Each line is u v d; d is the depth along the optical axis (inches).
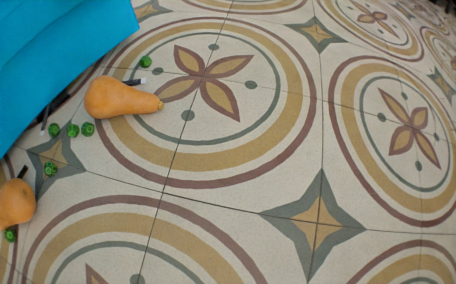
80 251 10.82
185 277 10.50
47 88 13.07
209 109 14.74
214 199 12.28
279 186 12.55
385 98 15.47
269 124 14.25
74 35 12.76
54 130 13.41
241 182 12.67
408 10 24.67
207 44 17.54
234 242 11.29
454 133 14.20
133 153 13.44
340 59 17.16
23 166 12.55
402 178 12.55
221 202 12.20
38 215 11.55
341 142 13.72
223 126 14.19
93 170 12.96
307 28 18.92
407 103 15.38
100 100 12.46
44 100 13.28
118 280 10.27
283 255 10.93
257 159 13.25
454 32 25.35
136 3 21.28
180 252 11.06
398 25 21.38
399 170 12.81
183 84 15.67
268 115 14.54
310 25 19.19
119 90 12.97
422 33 21.62
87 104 12.53
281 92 15.36
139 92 13.58
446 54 20.20
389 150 13.47
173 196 12.34
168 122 14.34
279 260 10.83
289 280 10.34
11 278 9.39
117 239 11.26
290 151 13.46
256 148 13.55
